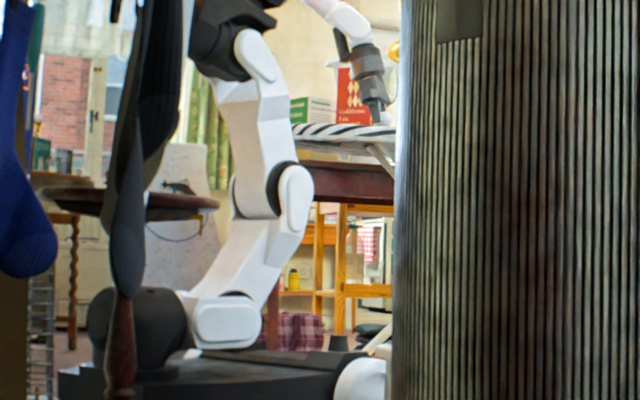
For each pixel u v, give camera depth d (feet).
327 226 19.312
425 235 2.001
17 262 3.632
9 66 3.600
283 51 20.481
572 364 1.911
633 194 1.897
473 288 1.906
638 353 1.874
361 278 11.550
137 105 2.726
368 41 8.620
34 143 13.236
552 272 1.866
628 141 1.921
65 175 12.057
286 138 7.668
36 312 17.596
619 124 1.901
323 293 11.657
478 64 1.946
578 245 1.870
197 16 6.839
